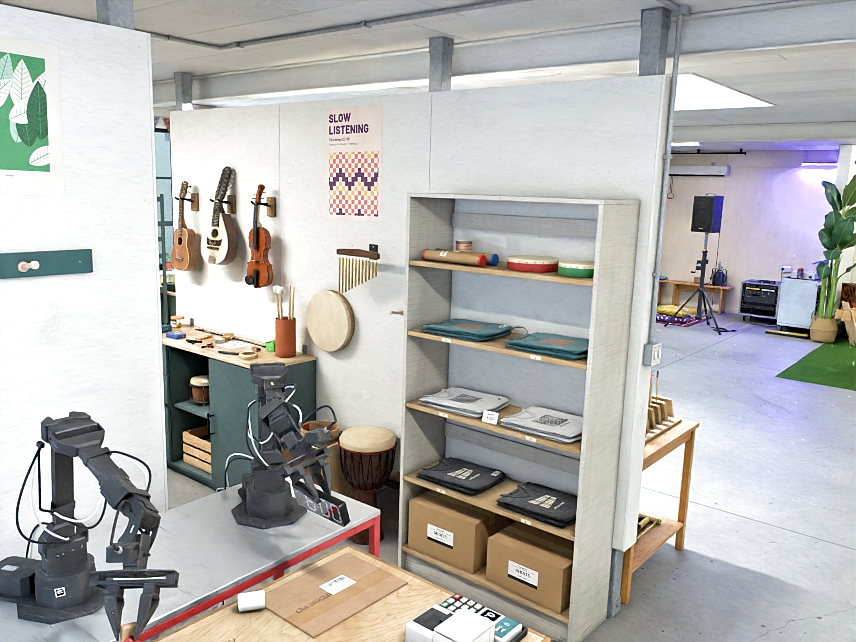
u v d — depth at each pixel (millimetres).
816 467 5064
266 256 4248
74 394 2231
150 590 1306
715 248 11641
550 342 2990
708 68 4049
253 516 2087
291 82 4413
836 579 3581
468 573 3267
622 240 2784
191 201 4766
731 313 11594
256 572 1822
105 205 2224
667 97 2789
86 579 1649
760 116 6401
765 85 4605
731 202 11400
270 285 4407
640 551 3473
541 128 3107
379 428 3868
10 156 1999
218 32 3464
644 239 2877
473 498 3202
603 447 2916
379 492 4438
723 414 6228
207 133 4625
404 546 3495
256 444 3985
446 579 3374
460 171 3405
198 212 4793
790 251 10946
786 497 4543
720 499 4484
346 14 3020
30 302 2094
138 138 2276
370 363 3941
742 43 2779
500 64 3468
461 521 3262
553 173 3097
